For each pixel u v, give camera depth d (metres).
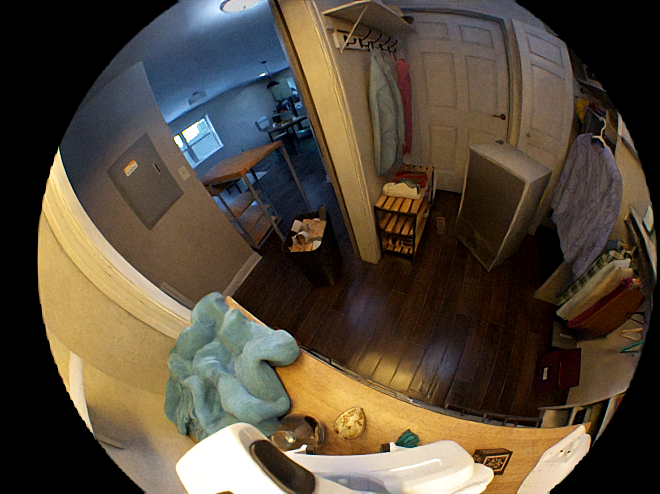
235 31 0.632
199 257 1.366
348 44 0.504
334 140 0.845
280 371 0.340
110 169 0.444
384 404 0.267
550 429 0.097
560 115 0.423
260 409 0.235
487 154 0.839
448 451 0.085
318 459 0.102
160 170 0.838
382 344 1.196
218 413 0.258
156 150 0.744
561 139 0.554
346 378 0.311
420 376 1.004
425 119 1.429
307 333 1.360
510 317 1.028
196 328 0.343
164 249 1.054
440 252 1.519
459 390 0.871
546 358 0.667
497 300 1.137
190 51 0.528
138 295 0.254
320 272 1.377
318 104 0.699
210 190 1.431
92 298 0.133
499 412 0.671
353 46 0.539
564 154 0.610
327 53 0.466
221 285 1.630
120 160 0.496
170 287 1.145
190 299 1.343
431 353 1.075
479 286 1.248
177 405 0.261
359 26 0.479
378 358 1.144
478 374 0.890
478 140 1.326
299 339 1.341
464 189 1.187
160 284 1.060
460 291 1.272
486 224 1.118
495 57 0.551
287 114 4.854
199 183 1.183
